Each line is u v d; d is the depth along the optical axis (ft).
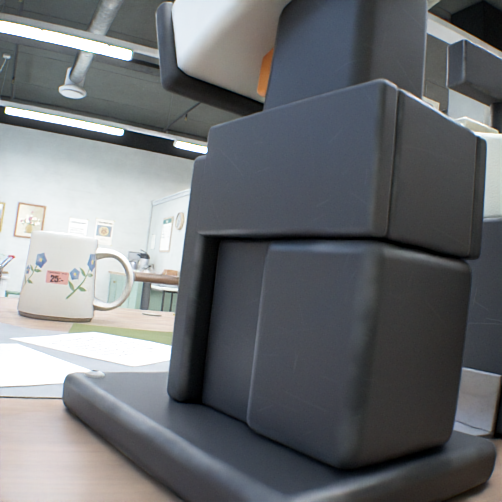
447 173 0.453
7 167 25.223
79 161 26.911
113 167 27.749
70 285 1.630
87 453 0.502
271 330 0.467
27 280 1.628
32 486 0.401
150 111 25.709
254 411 0.470
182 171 29.550
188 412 0.530
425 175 0.430
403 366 0.418
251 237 0.567
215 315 0.568
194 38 0.607
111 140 27.680
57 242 1.620
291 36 0.542
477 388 0.742
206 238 0.575
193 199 0.588
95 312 2.081
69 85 17.234
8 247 25.291
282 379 0.447
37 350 1.035
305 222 0.441
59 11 15.526
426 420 0.445
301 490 0.348
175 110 25.192
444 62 16.449
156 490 0.436
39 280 1.606
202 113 25.273
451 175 0.457
